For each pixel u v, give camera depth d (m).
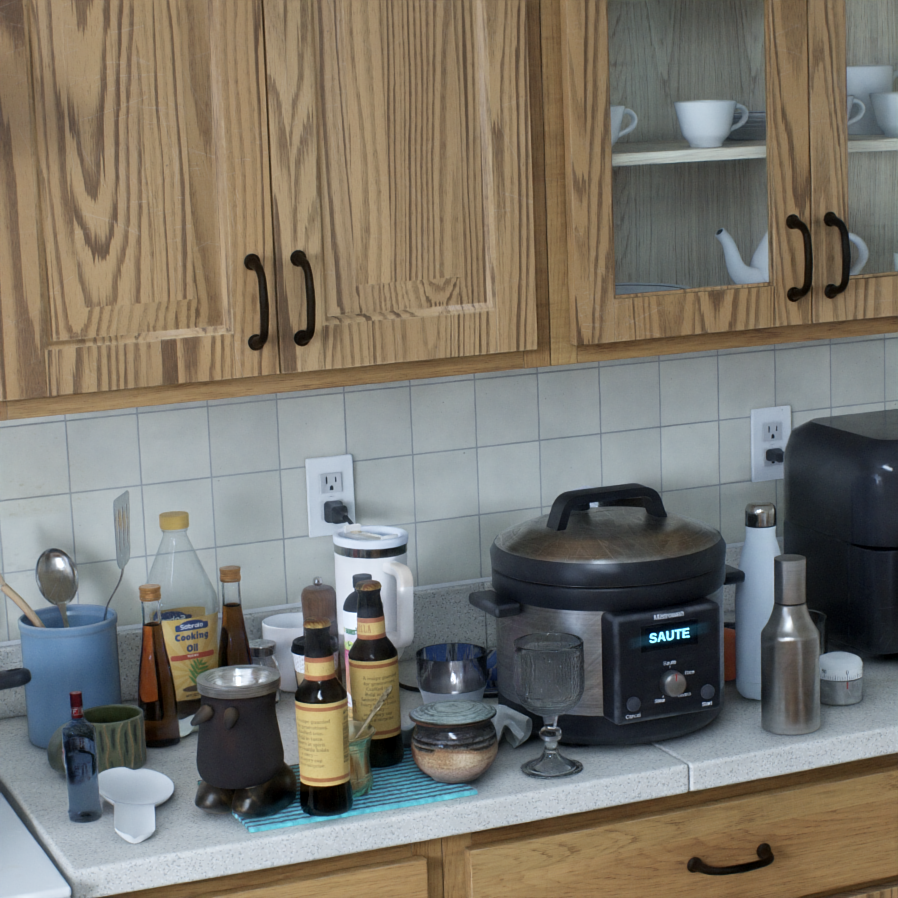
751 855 2.861
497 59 2.877
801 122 3.063
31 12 2.647
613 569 2.794
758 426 3.475
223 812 2.652
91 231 2.710
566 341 3.000
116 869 2.516
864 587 3.139
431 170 2.867
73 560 3.093
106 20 2.677
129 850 2.556
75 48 2.668
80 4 2.662
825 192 3.095
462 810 2.673
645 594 2.803
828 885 2.916
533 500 3.351
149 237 2.739
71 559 3.041
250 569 3.196
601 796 2.744
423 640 3.304
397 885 2.672
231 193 2.769
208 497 3.155
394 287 2.875
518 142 2.906
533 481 3.346
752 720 2.952
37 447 3.049
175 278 2.760
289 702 3.112
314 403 3.194
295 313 2.826
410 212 2.865
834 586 3.215
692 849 2.825
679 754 2.826
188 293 2.769
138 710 2.868
